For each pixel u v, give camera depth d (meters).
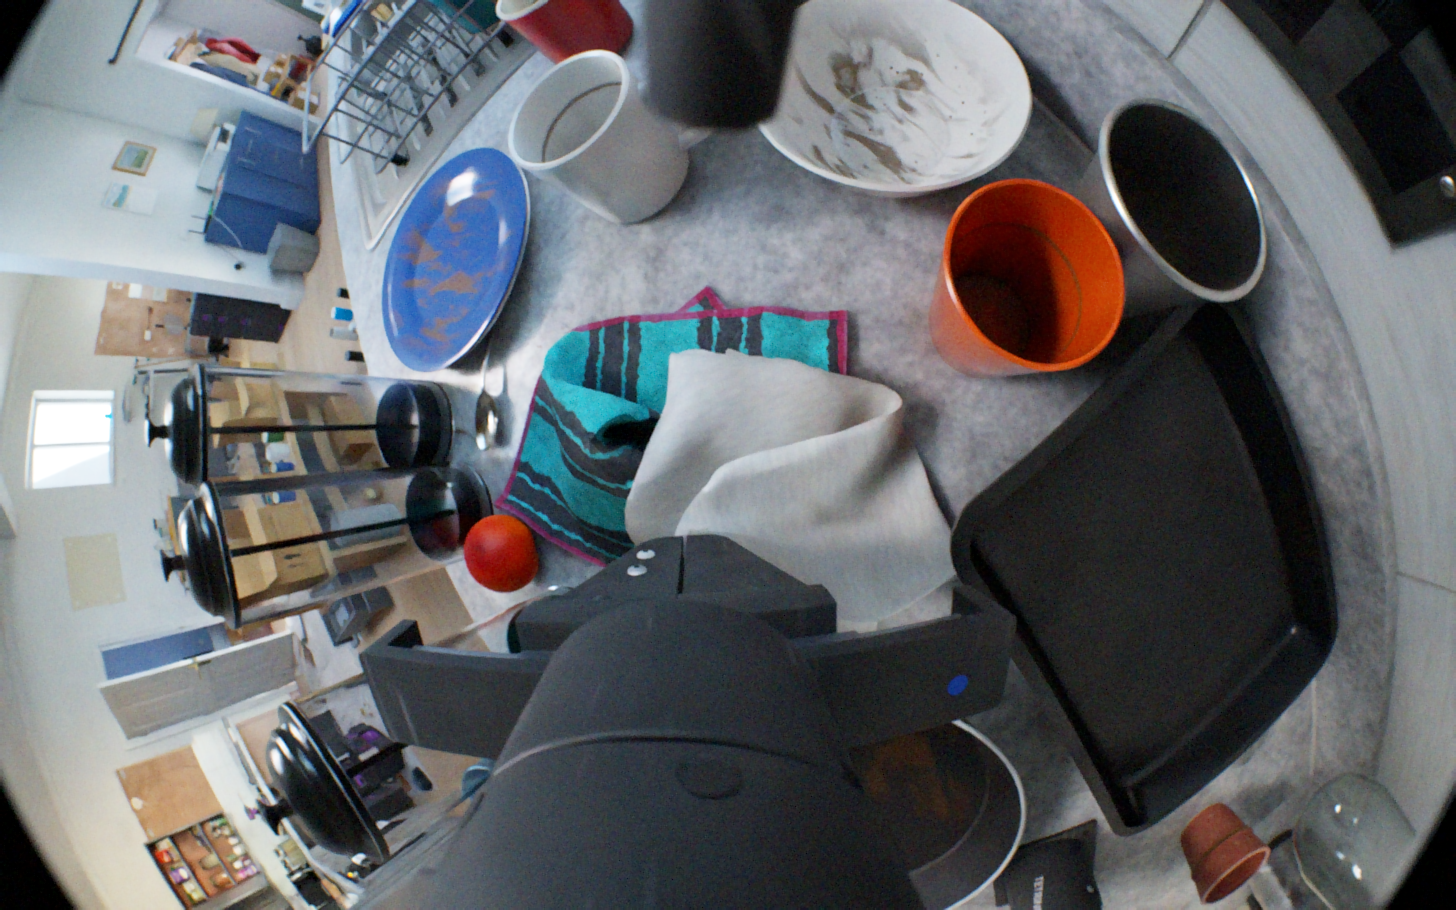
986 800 0.213
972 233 0.167
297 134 2.047
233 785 1.396
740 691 0.052
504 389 0.323
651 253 0.282
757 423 0.230
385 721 0.075
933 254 0.230
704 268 0.272
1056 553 0.210
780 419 0.228
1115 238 0.122
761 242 0.260
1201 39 0.071
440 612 1.641
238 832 1.137
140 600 1.442
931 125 0.219
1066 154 0.199
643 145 0.216
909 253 0.235
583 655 0.062
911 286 0.235
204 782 1.163
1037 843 0.198
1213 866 0.093
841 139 0.236
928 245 0.231
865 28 0.197
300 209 1.892
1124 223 0.108
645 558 0.148
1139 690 0.186
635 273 0.286
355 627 1.750
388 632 0.085
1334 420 0.092
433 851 1.236
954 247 0.168
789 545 0.230
